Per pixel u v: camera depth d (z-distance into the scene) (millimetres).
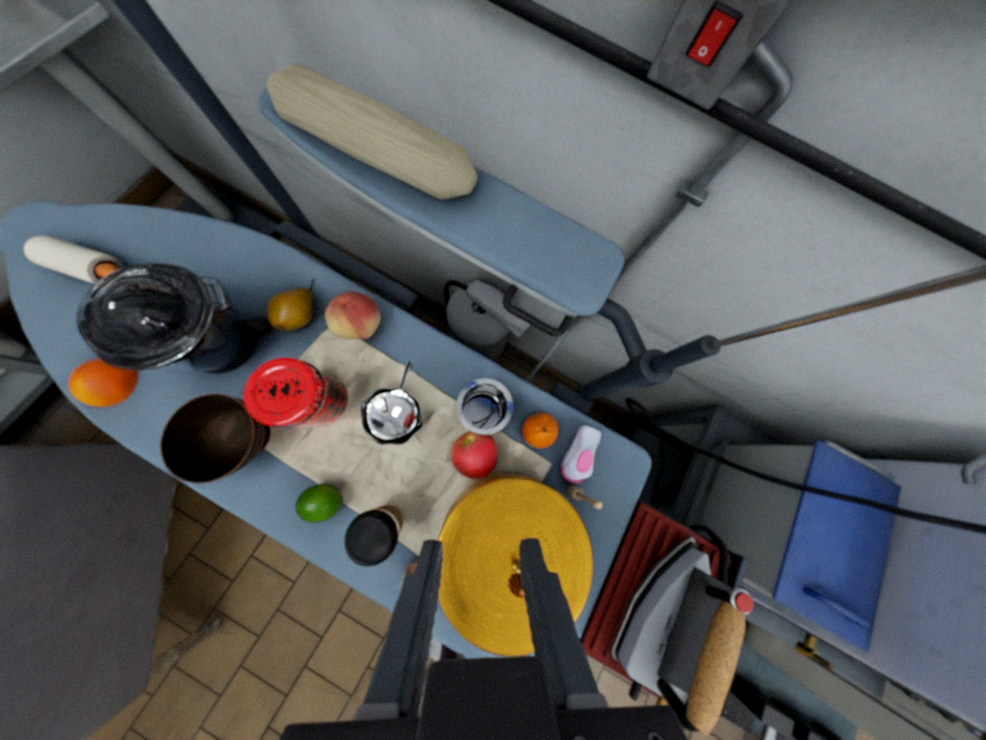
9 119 1103
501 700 76
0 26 696
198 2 623
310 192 1129
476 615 410
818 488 579
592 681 112
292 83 400
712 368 810
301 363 429
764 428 940
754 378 758
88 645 772
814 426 803
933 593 527
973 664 460
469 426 480
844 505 597
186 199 1522
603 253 447
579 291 430
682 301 658
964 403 529
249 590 1231
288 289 579
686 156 421
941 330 448
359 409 540
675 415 1100
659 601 480
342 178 455
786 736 1095
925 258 385
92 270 515
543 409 569
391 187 442
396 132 394
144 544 923
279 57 640
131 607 874
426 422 544
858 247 411
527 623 414
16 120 1116
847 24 271
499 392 492
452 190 411
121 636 845
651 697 1265
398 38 481
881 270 421
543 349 1300
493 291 815
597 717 92
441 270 1136
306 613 1229
